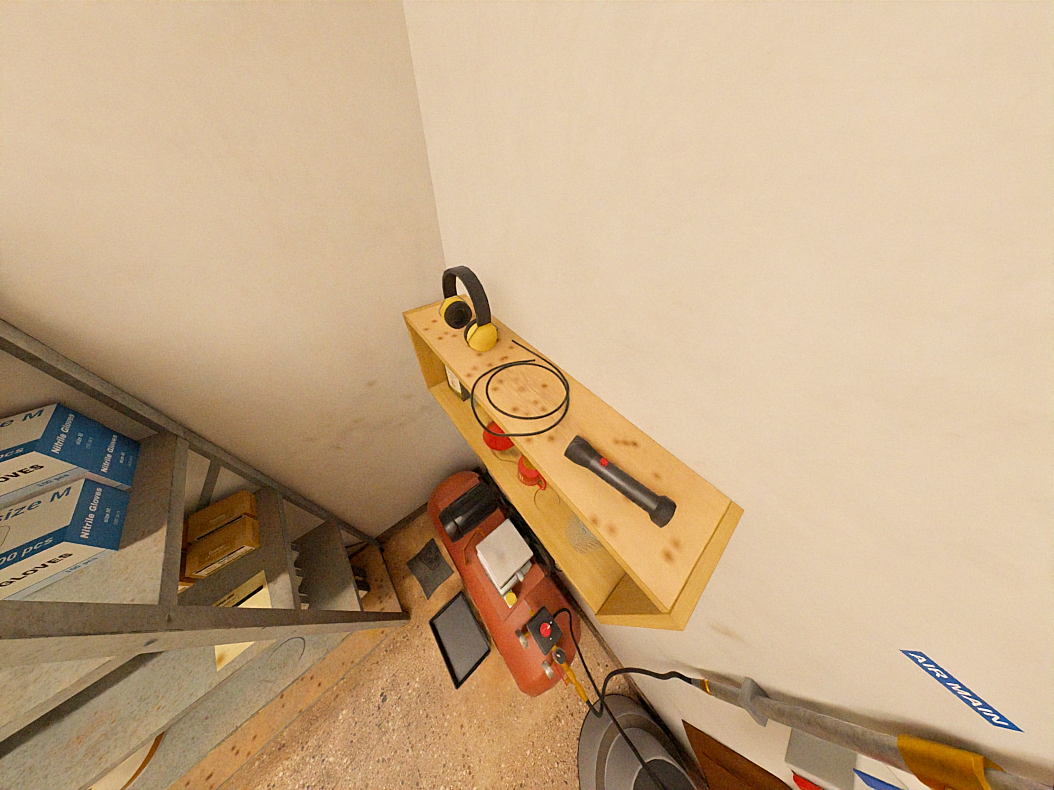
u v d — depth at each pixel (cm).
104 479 45.4
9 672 32.5
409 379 96.7
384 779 101.4
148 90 35.8
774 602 39.6
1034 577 19.9
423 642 128.4
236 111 41.1
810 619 36.1
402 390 97.7
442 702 115.5
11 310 38.8
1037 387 16.6
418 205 65.1
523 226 46.2
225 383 61.1
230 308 54.1
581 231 37.5
